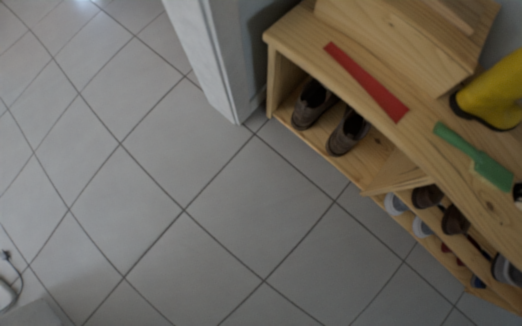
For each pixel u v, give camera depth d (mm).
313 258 809
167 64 956
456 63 322
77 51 988
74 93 941
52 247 808
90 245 814
